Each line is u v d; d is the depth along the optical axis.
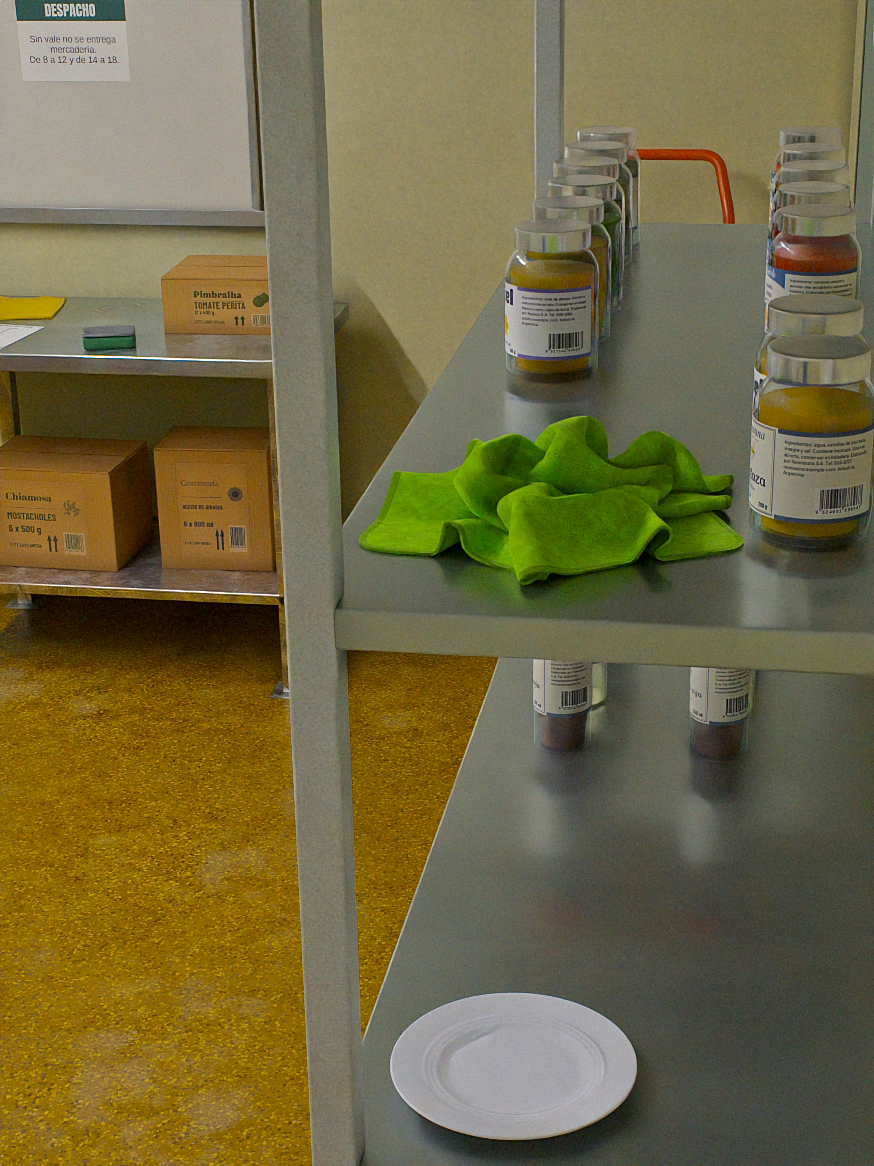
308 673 1.137
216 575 4.443
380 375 4.686
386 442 4.745
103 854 3.727
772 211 1.856
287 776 4.021
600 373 1.597
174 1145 2.896
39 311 4.535
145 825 3.833
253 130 4.498
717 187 4.395
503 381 1.579
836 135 2.017
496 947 1.511
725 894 1.580
